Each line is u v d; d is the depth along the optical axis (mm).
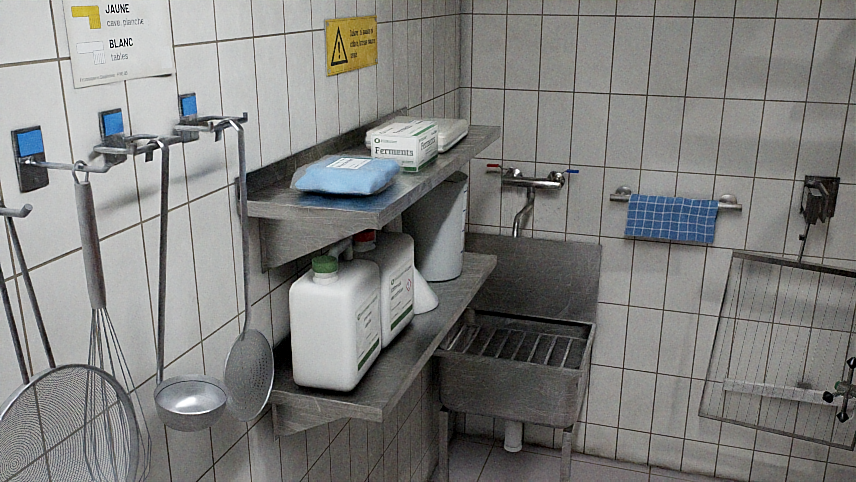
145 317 1206
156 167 1195
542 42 2628
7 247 941
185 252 1289
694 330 2756
